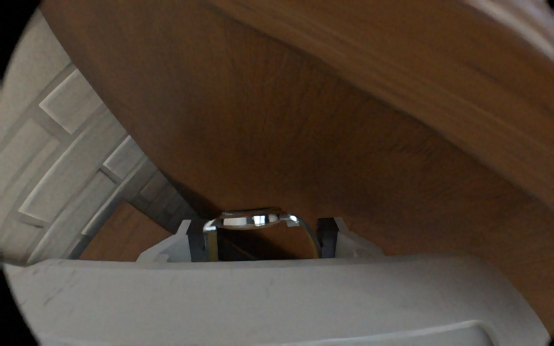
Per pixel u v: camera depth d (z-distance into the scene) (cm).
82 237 41.3
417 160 10.3
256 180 23.5
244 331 7.6
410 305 8.6
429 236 15.0
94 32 16.0
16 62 18.8
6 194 24.1
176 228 79.5
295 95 11.1
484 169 8.8
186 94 16.5
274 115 13.2
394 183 12.5
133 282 8.9
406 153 10.4
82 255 37.2
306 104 11.2
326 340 7.4
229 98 14.1
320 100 10.5
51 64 22.8
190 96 16.5
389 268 10.3
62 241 36.6
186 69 14.0
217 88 13.9
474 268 10.3
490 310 8.3
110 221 39.6
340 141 12.0
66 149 30.2
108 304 7.9
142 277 9.2
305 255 42.3
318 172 15.8
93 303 7.9
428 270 10.2
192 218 88.4
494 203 9.8
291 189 20.7
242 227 12.7
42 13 18.1
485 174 8.9
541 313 15.1
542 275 11.7
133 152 42.7
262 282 9.4
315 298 8.8
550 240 9.5
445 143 8.9
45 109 24.8
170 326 7.5
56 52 22.6
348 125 10.8
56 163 29.6
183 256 13.3
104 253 37.8
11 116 21.1
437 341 7.6
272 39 5.2
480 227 11.6
